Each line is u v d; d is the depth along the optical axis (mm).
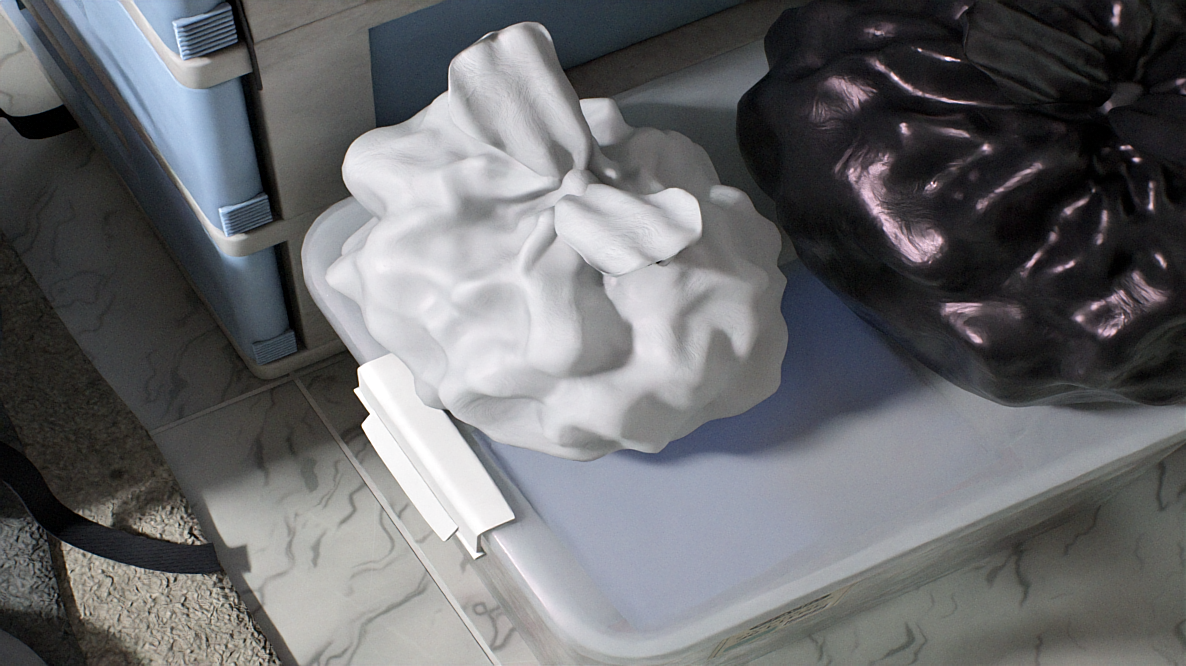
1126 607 1482
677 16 1311
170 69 1093
